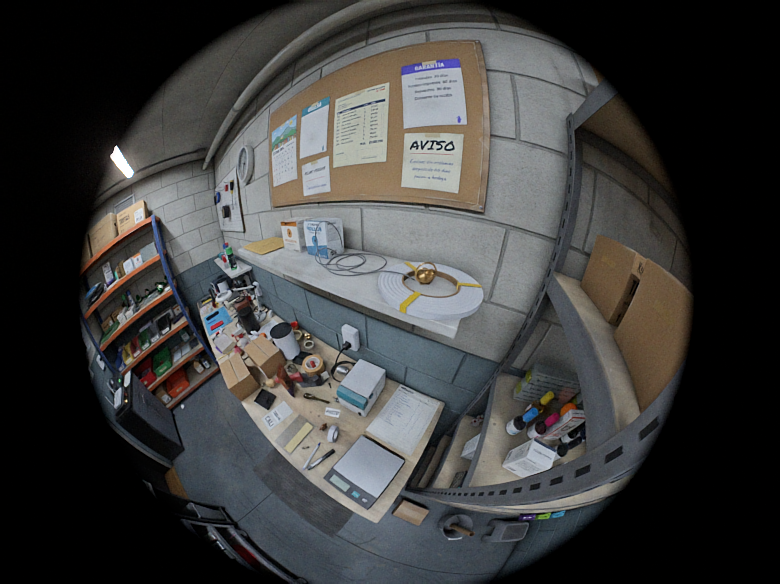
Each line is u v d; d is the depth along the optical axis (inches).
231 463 26.93
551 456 6.13
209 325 43.62
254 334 42.32
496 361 19.31
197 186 39.31
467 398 24.69
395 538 16.75
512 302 15.41
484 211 13.36
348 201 19.98
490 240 14.23
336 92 12.32
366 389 24.97
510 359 17.65
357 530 18.85
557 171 8.04
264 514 15.88
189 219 41.87
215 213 52.50
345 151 16.23
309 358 32.93
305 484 29.81
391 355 29.08
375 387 25.78
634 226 4.41
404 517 21.53
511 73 4.70
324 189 20.13
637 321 2.51
